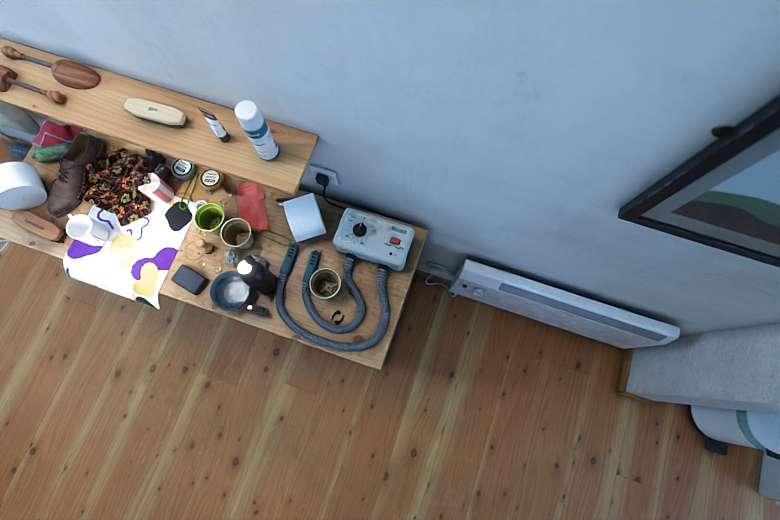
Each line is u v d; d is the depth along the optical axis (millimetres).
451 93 795
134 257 1447
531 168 943
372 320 1395
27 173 1419
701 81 597
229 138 1119
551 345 2101
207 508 1932
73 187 1462
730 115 635
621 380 2033
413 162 1096
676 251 1081
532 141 851
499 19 611
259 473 1966
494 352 2094
